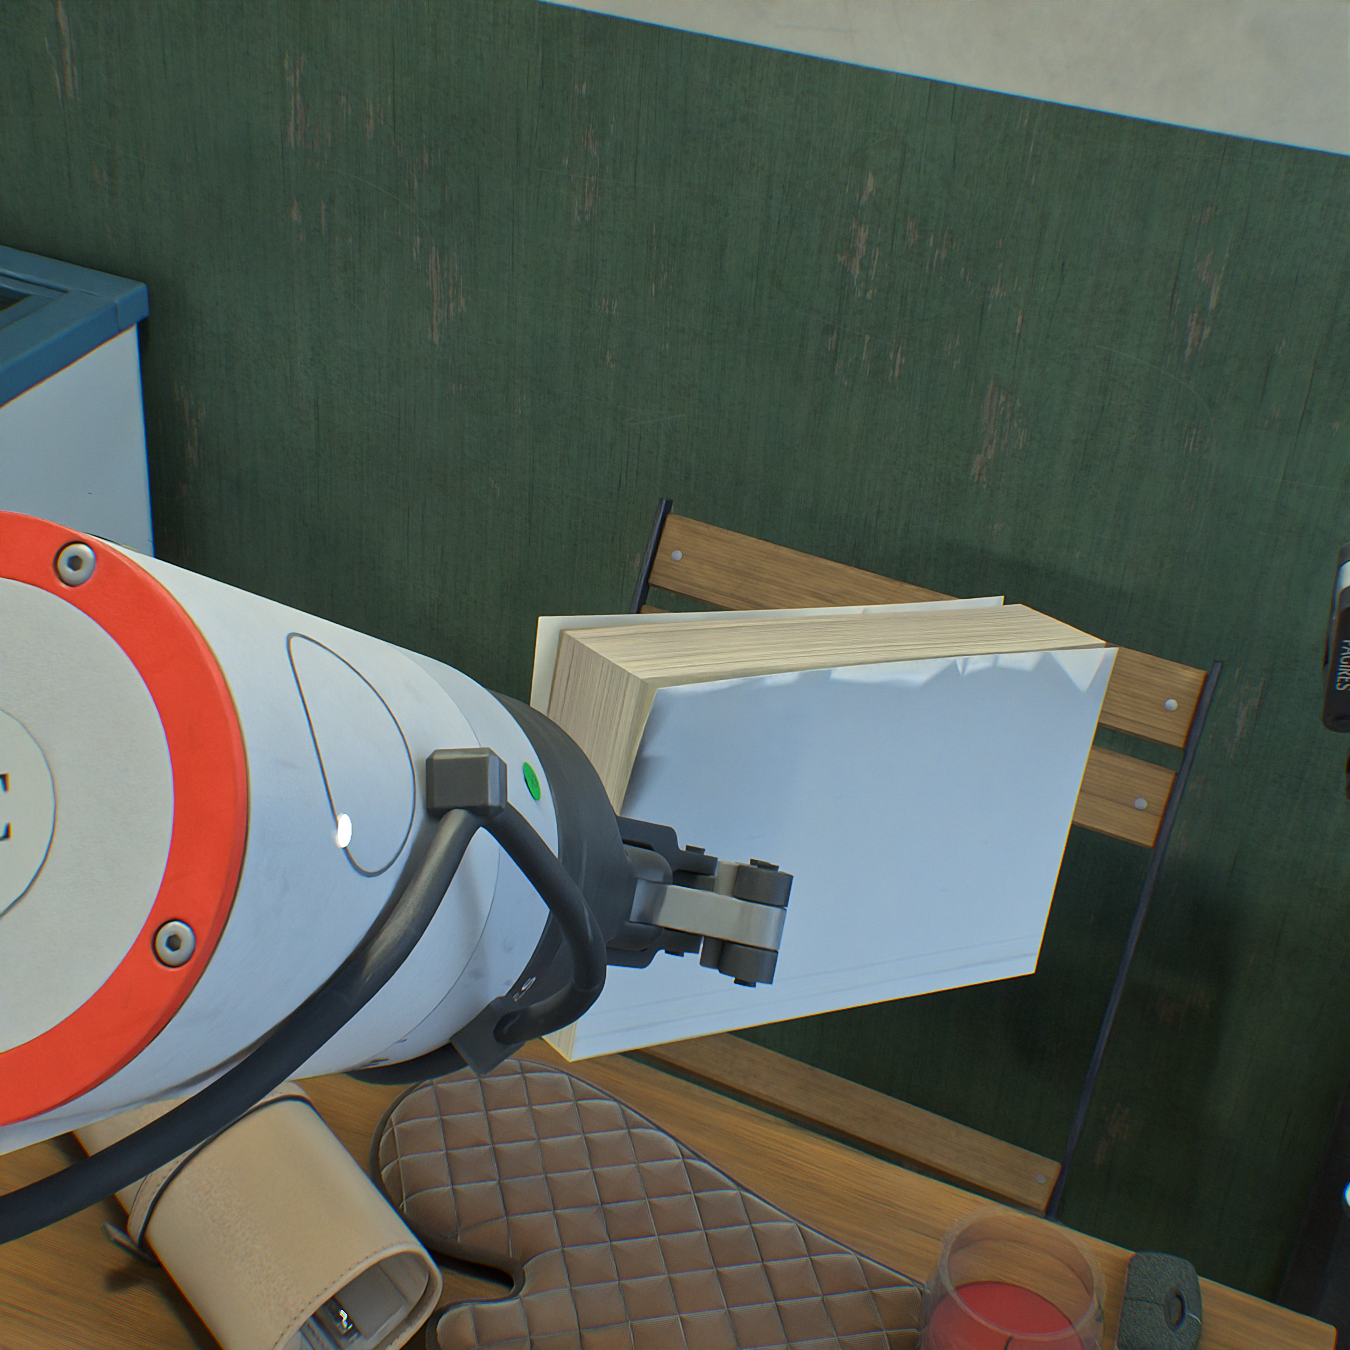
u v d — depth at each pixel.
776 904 0.465
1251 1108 1.779
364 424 1.790
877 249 1.537
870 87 1.482
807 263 1.563
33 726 0.275
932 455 1.599
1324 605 1.538
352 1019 0.331
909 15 1.450
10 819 0.274
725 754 0.558
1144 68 1.408
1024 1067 1.852
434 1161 1.070
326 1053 0.338
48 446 1.700
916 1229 1.093
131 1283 1.032
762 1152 1.129
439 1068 0.401
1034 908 0.661
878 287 1.550
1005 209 1.486
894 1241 1.086
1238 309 1.458
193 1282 0.983
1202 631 1.584
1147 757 1.654
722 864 0.479
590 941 0.352
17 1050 0.270
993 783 0.628
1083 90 1.429
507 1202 1.052
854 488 1.638
